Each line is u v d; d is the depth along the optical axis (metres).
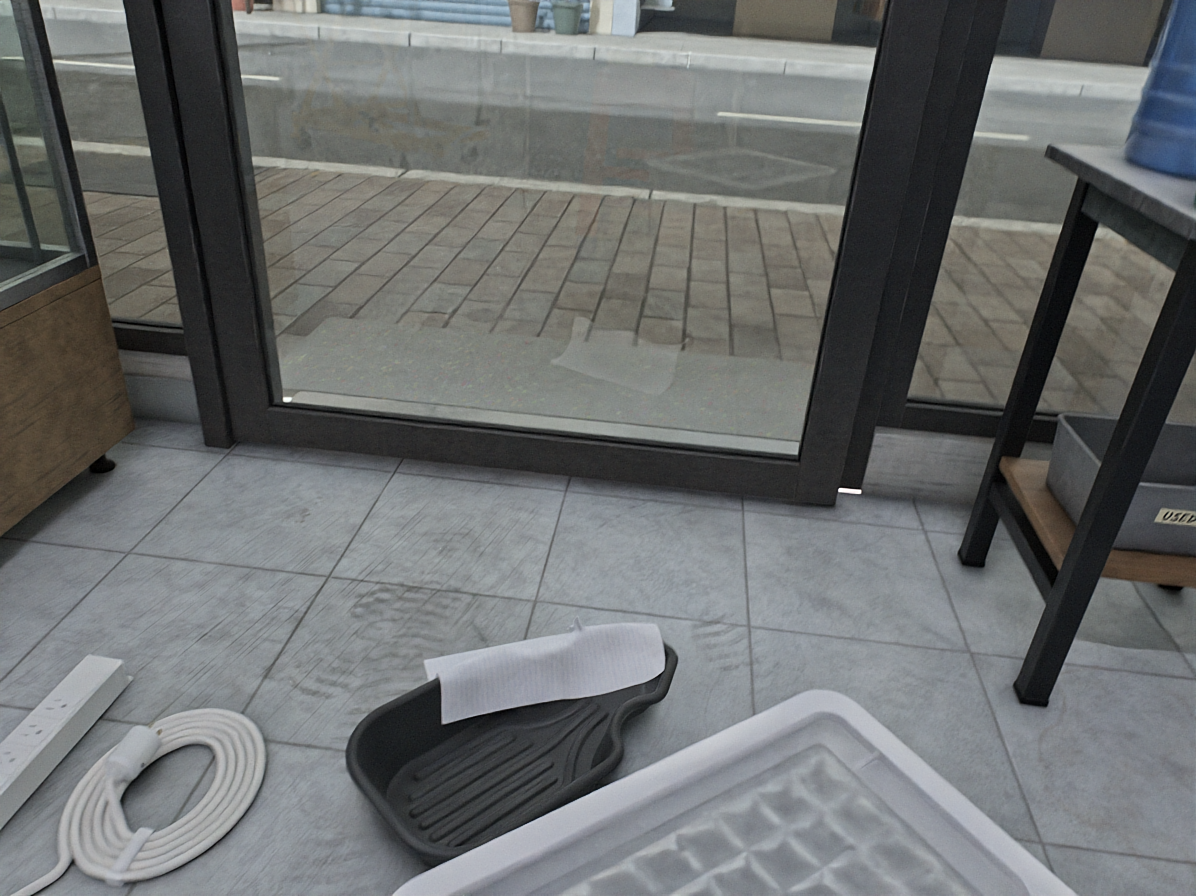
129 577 1.231
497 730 1.021
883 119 1.188
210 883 0.841
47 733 0.932
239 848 0.875
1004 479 1.295
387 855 0.878
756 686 1.116
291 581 1.244
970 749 1.045
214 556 1.284
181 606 1.184
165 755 0.969
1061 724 1.090
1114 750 1.058
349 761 0.882
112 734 0.990
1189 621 1.286
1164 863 0.923
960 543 1.430
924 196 1.303
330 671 1.095
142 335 1.586
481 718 1.036
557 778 0.970
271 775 0.954
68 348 1.296
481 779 0.964
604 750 0.943
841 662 1.165
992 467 1.295
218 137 1.300
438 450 1.520
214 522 1.358
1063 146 1.110
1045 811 0.973
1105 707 1.120
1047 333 1.183
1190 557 1.071
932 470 1.513
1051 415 1.485
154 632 1.137
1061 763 1.035
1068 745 1.060
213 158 1.316
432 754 0.990
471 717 1.025
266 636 1.143
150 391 1.603
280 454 1.549
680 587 1.285
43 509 1.361
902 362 1.452
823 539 1.416
